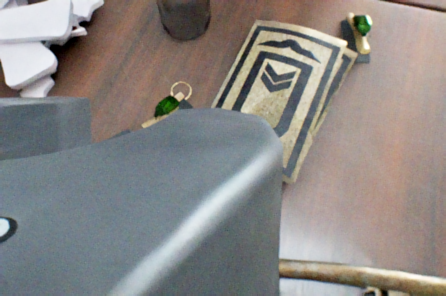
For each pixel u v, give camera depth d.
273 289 0.067
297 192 0.221
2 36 0.272
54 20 0.268
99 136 0.255
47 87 0.276
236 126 0.079
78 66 0.287
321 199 0.218
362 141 0.231
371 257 0.201
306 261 0.197
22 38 0.268
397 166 0.222
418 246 0.202
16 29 0.272
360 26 0.248
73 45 0.298
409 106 0.239
